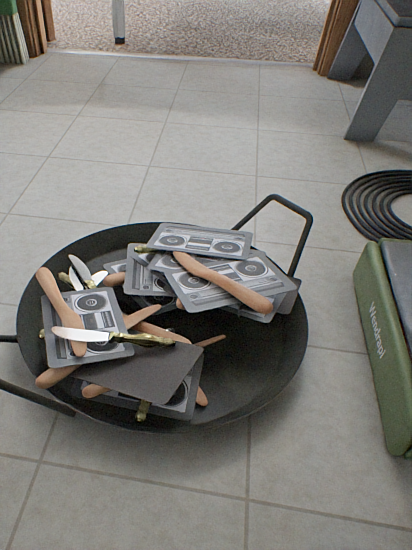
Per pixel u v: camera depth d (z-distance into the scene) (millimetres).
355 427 497
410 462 468
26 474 459
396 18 832
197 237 656
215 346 575
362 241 732
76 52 1414
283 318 605
